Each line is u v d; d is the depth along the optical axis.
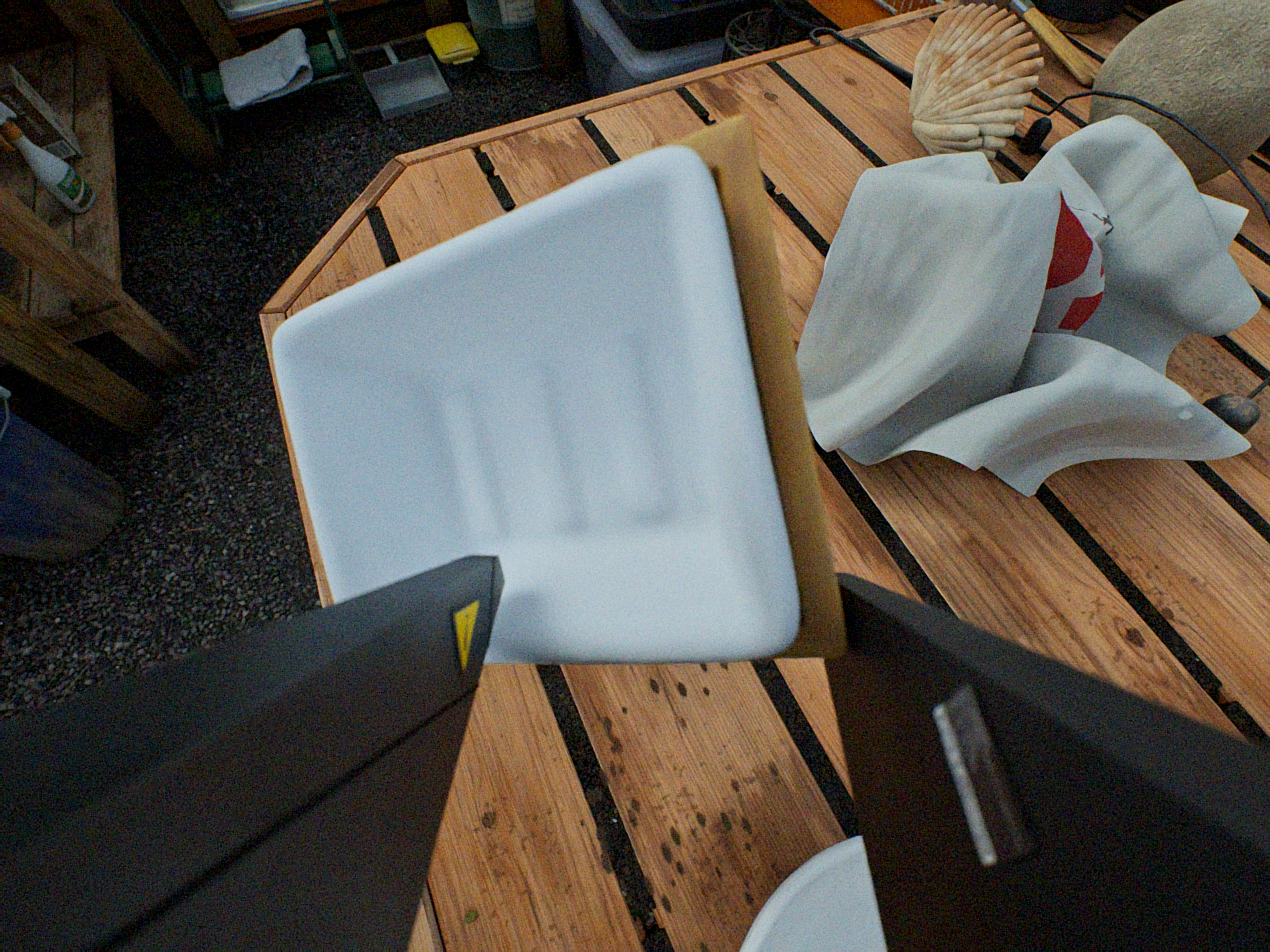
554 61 1.864
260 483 1.203
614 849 0.230
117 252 1.202
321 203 1.611
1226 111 0.347
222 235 1.562
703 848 0.229
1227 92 0.341
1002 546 0.289
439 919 0.220
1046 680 0.059
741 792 0.238
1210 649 0.264
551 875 0.225
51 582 1.101
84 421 1.279
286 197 1.630
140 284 1.468
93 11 1.303
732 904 0.220
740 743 0.247
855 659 0.097
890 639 0.084
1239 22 0.325
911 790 0.075
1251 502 0.299
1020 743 0.054
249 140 1.764
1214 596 0.275
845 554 0.287
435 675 0.084
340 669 0.057
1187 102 0.353
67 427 1.273
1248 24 0.323
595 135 0.450
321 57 1.687
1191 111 0.354
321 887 0.055
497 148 0.442
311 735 0.052
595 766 0.244
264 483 1.200
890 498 0.301
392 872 0.072
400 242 0.393
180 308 1.435
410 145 1.736
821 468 0.310
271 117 1.811
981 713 0.060
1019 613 0.273
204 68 1.827
